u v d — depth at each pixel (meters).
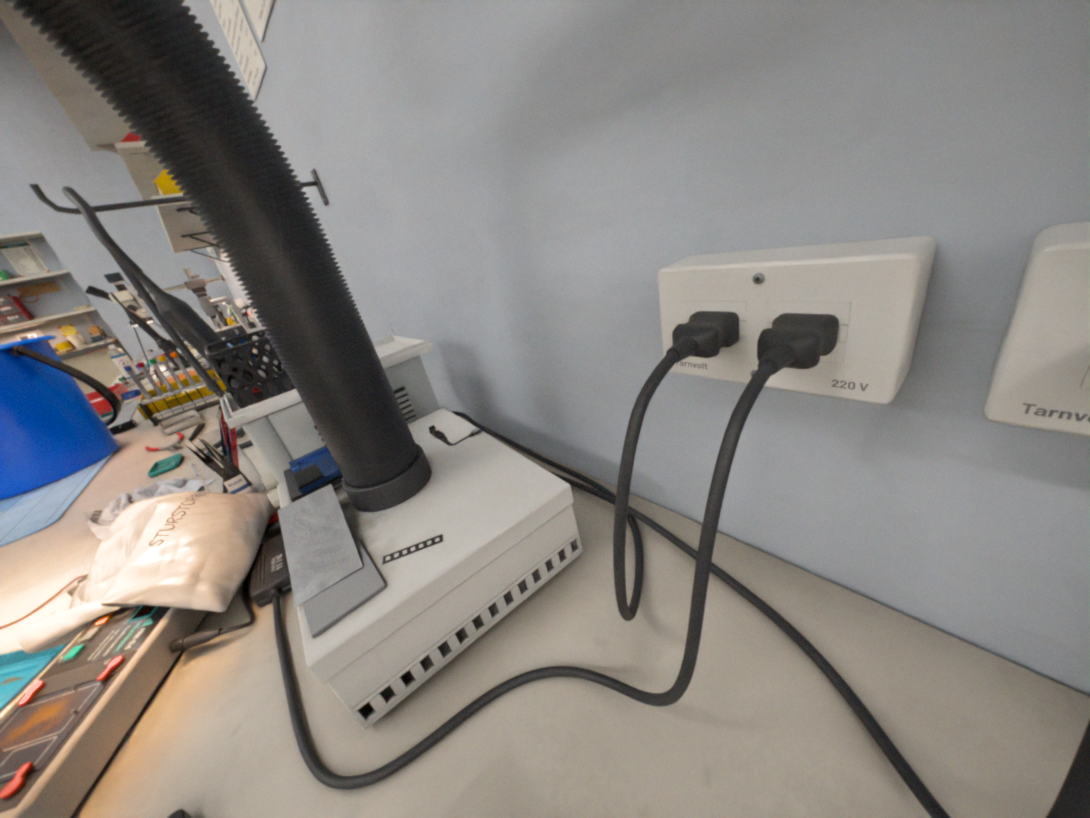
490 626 0.298
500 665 0.278
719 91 0.206
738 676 0.242
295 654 0.321
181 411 1.079
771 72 0.187
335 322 0.279
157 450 0.837
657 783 0.206
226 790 0.244
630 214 0.274
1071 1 0.127
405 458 0.338
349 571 0.269
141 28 0.186
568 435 0.458
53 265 2.936
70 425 0.809
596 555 0.347
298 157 0.699
